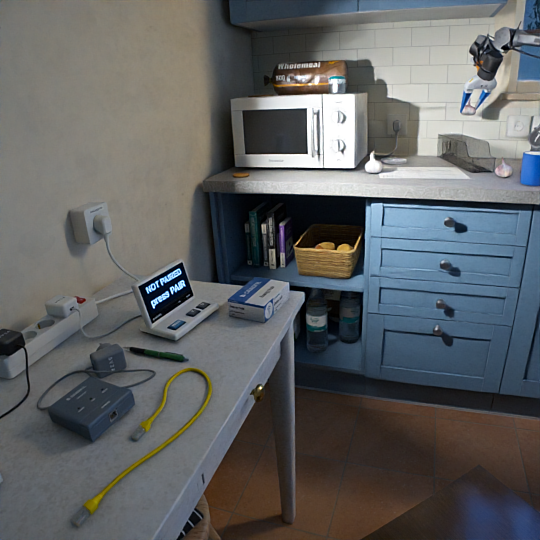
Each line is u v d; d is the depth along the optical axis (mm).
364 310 1577
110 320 916
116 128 1109
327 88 1618
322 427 1625
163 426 611
